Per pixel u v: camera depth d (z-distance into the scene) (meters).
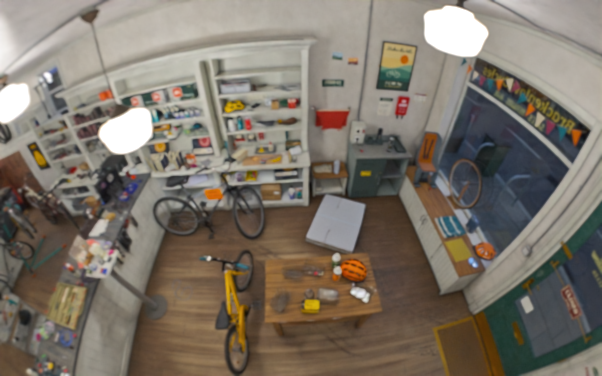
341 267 1.983
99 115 2.394
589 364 0.587
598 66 0.589
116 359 1.638
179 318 2.288
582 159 0.936
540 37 1.046
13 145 2.293
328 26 2.267
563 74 0.951
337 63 2.602
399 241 3.111
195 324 2.258
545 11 0.509
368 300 1.830
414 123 3.276
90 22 0.753
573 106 0.934
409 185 3.319
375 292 1.880
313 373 1.955
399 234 3.198
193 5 1.906
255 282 2.682
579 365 0.678
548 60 1.058
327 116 3.001
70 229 3.070
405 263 2.857
